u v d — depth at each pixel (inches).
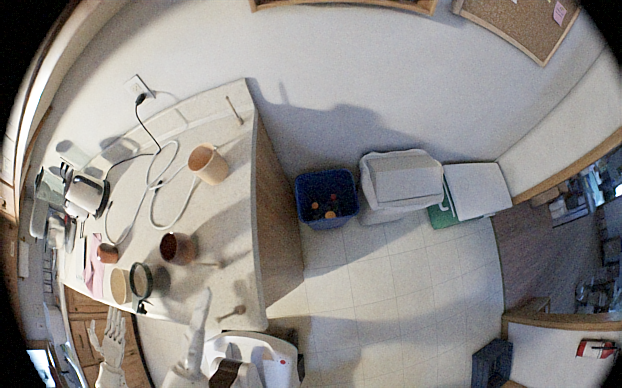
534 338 22.97
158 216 16.21
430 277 47.37
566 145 16.39
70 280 12.03
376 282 47.64
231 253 15.13
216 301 13.83
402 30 12.60
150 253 14.95
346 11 10.86
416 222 52.25
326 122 26.73
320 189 45.77
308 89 20.25
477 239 49.99
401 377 38.32
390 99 23.02
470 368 36.23
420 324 43.38
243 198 16.61
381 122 27.92
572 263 41.10
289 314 45.39
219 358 24.85
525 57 10.03
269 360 29.15
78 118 7.84
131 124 15.41
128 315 36.99
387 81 19.85
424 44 13.93
